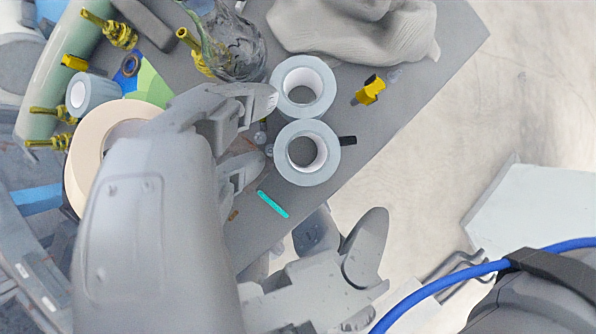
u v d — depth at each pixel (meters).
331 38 0.171
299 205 0.216
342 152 0.207
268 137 0.206
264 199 0.208
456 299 1.157
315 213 0.401
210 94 0.084
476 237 0.907
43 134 0.179
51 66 0.143
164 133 0.054
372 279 0.065
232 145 0.199
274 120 0.203
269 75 0.196
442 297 1.150
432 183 1.017
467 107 0.943
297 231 0.392
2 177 0.479
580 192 0.475
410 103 0.197
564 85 0.869
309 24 0.169
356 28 0.181
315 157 0.208
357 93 0.155
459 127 0.963
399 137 0.983
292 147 0.207
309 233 0.361
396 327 1.130
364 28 0.181
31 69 0.194
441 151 0.988
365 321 1.023
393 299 1.117
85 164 0.091
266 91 0.114
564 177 0.571
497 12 0.820
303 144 0.207
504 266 0.060
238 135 0.198
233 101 0.089
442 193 1.026
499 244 0.715
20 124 0.150
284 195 0.215
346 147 0.206
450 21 0.178
